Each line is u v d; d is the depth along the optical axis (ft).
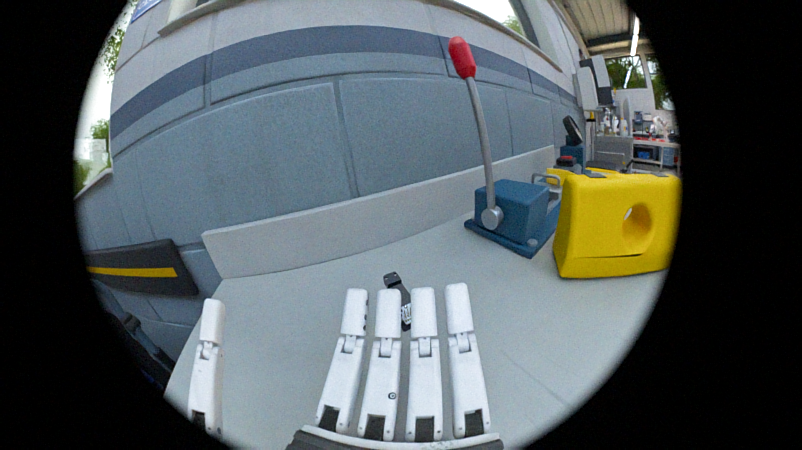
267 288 0.636
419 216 0.978
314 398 0.197
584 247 0.292
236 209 0.728
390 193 0.903
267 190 0.776
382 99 0.900
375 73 0.874
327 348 0.363
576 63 2.530
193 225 0.637
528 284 0.417
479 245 0.742
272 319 0.460
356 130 0.881
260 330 0.399
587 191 0.314
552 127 1.675
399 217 0.938
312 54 0.747
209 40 0.522
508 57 1.220
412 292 0.283
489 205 0.681
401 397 0.203
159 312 0.466
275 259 0.755
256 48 0.640
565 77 1.974
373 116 0.898
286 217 0.757
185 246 0.624
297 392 0.206
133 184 0.422
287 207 0.818
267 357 0.298
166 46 0.379
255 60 0.653
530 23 1.917
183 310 0.586
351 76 0.838
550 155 1.556
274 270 0.758
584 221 0.310
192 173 0.616
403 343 0.365
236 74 0.632
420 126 0.991
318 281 0.693
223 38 0.551
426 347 0.199
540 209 0.594
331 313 0.508
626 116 3.434
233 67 0.617
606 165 1.986
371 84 0.870
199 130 0.605
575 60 2.498
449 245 0.812
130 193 0.409
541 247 0.542
